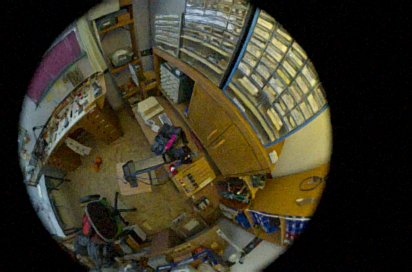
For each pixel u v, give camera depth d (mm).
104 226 481
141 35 785
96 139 1616
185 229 1176
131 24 434
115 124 1415
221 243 557
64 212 840
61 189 1086
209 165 889
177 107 862
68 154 1105
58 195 980
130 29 527
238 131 386
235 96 367
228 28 140
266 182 519
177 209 1307
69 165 1103
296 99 111
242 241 470
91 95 791
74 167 1258
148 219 1218
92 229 400
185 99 864
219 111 436
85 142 1578
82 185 1270
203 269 260
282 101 159
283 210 172
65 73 483
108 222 575
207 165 869
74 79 679
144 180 874
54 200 844
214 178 830
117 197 1303
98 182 1349
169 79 731
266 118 251
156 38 472
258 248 220
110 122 1213
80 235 442
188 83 687
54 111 689
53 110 617
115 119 1563
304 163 196
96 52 578
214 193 818
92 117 907
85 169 1394
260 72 175
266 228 318
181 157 687
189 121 781
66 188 1144
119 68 823
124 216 1190
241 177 496
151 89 1939
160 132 960
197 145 886
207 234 620
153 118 1027
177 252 511
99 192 1286
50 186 852
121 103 1773
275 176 478
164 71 712
